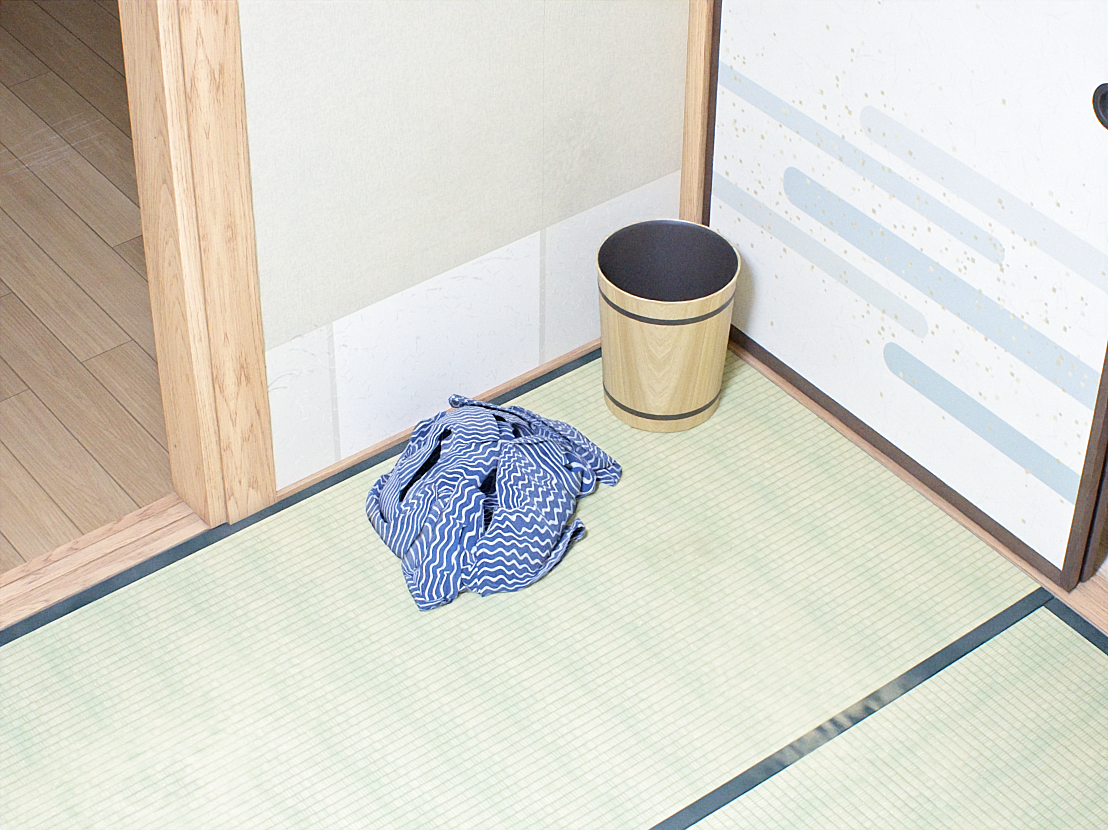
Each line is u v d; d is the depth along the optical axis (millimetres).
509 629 3359
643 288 3736
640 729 3213
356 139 3283
